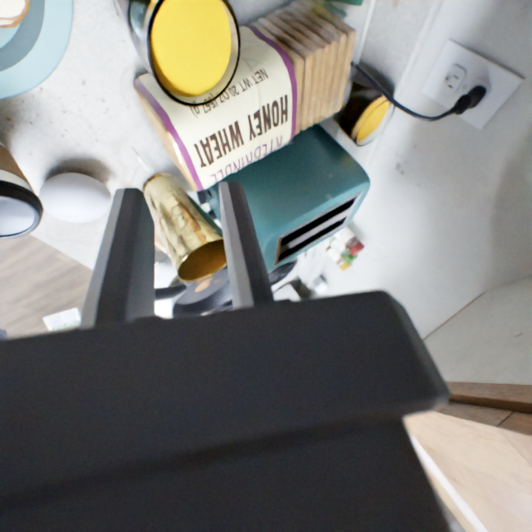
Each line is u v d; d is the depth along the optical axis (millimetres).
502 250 447
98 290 63
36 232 378
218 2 198
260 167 421
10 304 1638
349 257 814
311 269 1149
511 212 403
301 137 452
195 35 207
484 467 224
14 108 262
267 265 474
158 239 543
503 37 310
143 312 77
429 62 388
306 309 51
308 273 1215
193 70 226
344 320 51
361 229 773
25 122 275
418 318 769
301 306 52
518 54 308
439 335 447
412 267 670
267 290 66
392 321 51
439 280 612
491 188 409
